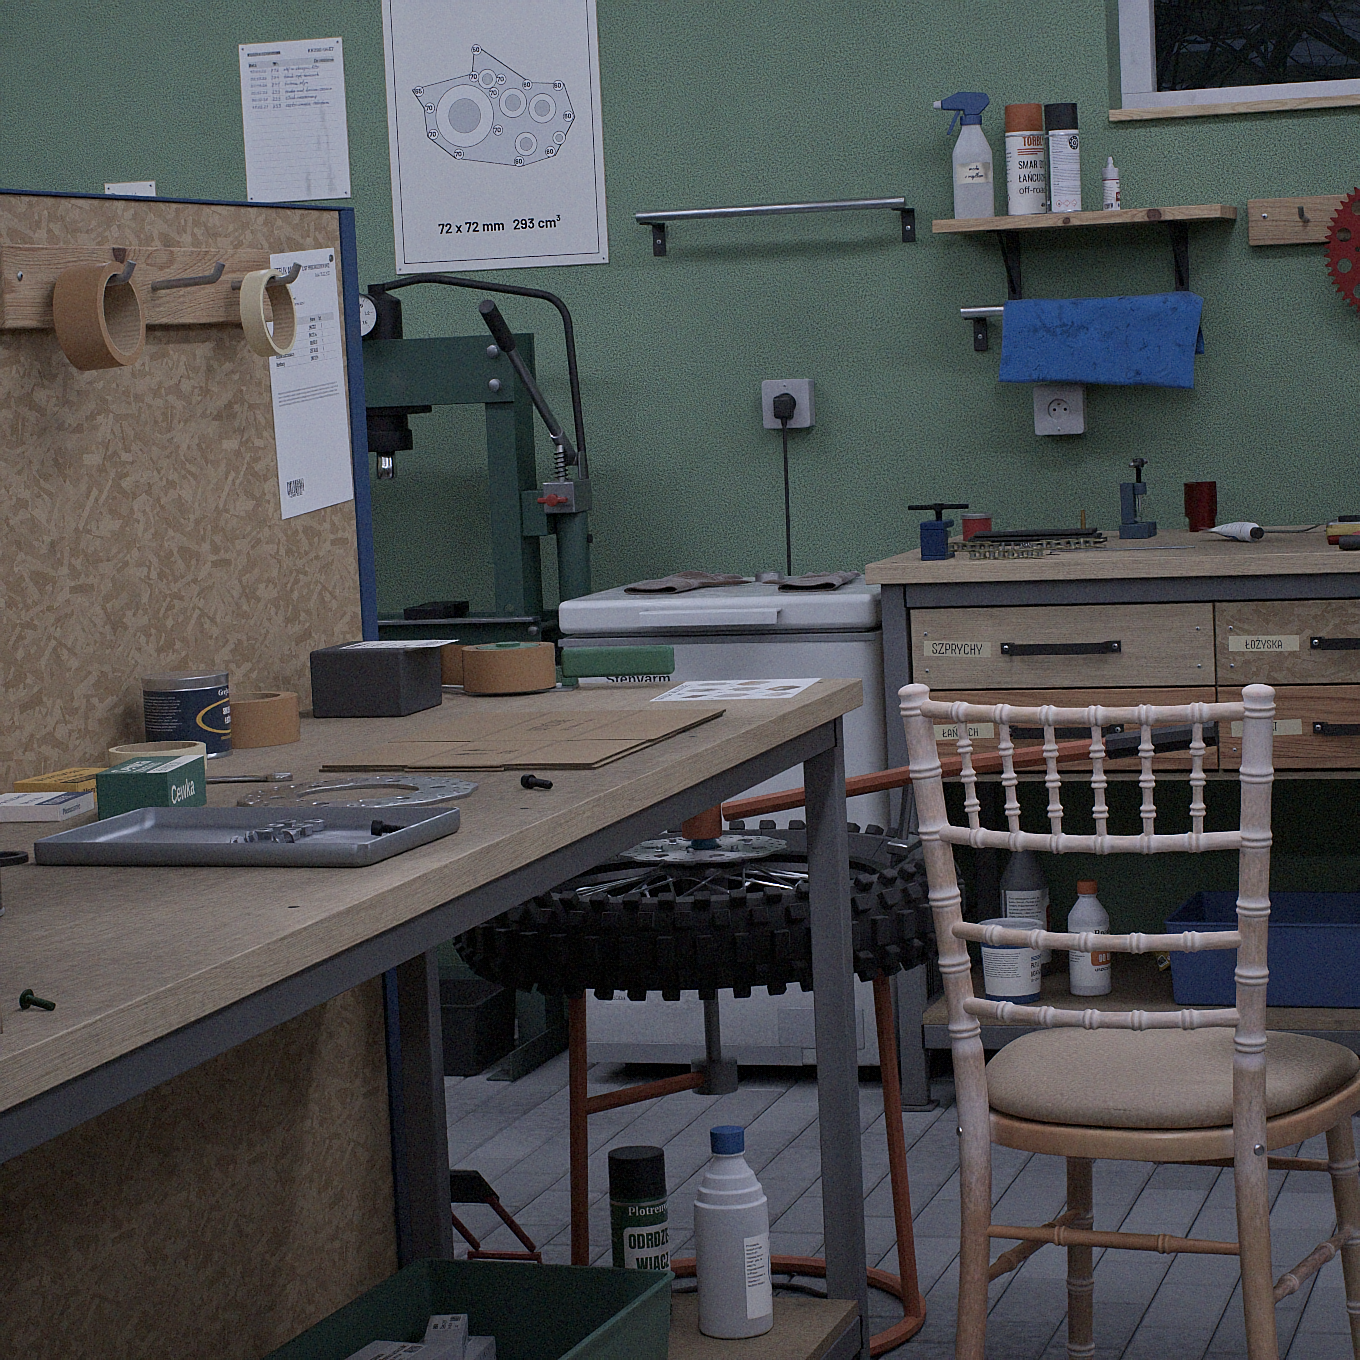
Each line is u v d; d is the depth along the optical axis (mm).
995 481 6228
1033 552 5701
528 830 2915
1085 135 6113
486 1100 5928
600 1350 3538
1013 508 6223
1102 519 6178
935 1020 5665
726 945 4140
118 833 2947
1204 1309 4479
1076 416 6120
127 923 2508
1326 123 5989
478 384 6136
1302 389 6050
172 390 3655
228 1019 2389
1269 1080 3589
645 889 4391
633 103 6350
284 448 3927
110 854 2790
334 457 4064
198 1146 3686
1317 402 6045
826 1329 3911
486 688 3981
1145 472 6146
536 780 3143
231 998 2347
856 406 6288
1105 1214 4974
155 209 3624
